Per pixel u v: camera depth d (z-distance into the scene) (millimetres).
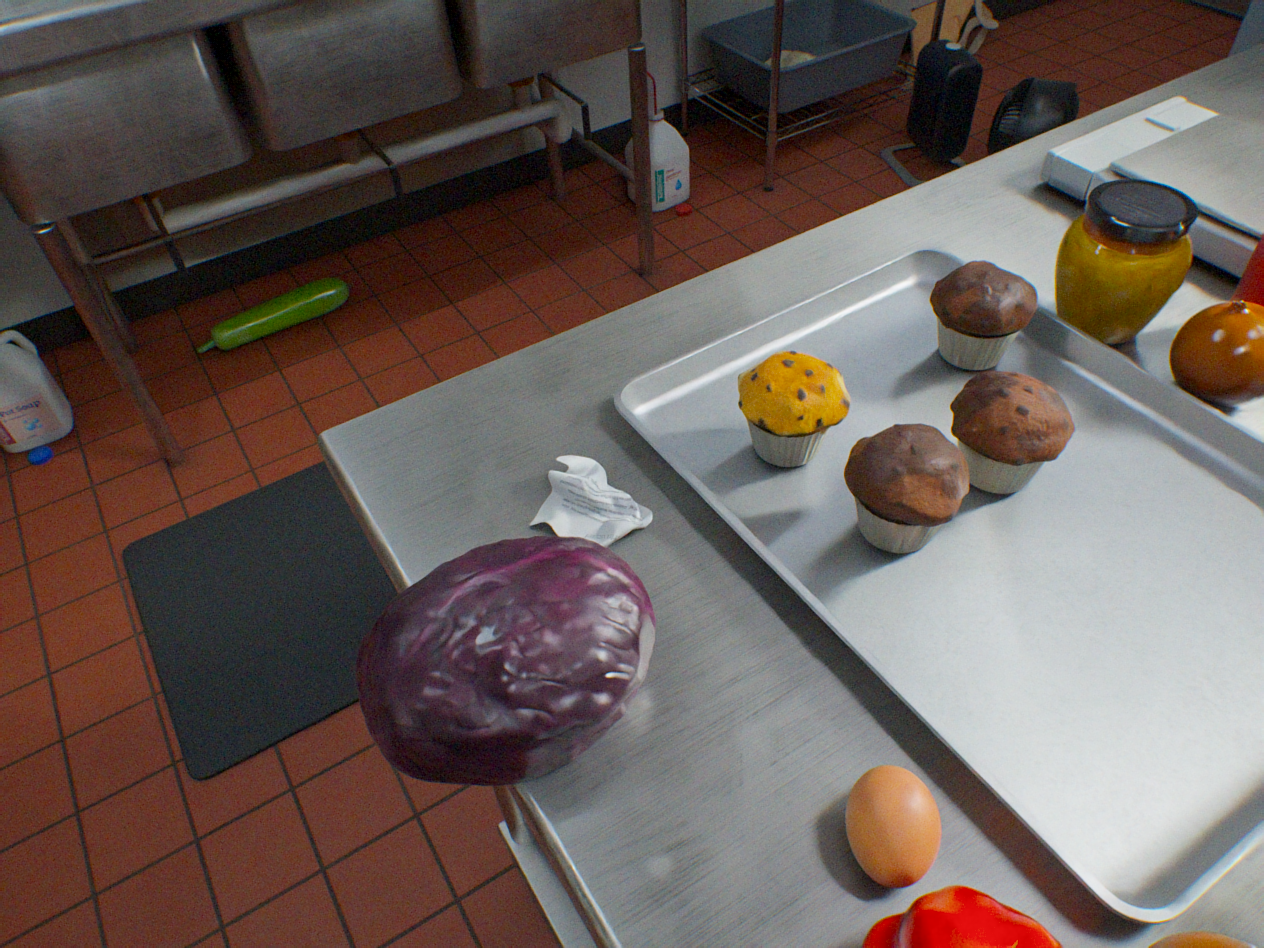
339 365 2230
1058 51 3232
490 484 656
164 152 1630
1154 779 482
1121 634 543
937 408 684
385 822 1438
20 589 1800
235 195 1981
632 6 1940
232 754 1522
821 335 750
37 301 2251
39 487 1994
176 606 1740
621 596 500
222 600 1744
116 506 1942
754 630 559
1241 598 555
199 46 1564
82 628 1727
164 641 1686
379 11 1679
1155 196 670
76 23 1385
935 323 753
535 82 2602
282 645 1666
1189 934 381
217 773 1504
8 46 1358
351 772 1498
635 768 502
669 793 491
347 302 2410
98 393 2205
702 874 462
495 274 2463
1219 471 626
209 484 1973
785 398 595
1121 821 467
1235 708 507
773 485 639
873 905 447
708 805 486
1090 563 579
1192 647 534
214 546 1838
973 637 546
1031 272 796
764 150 2853
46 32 1372
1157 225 642
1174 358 659
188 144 1643
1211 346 631
